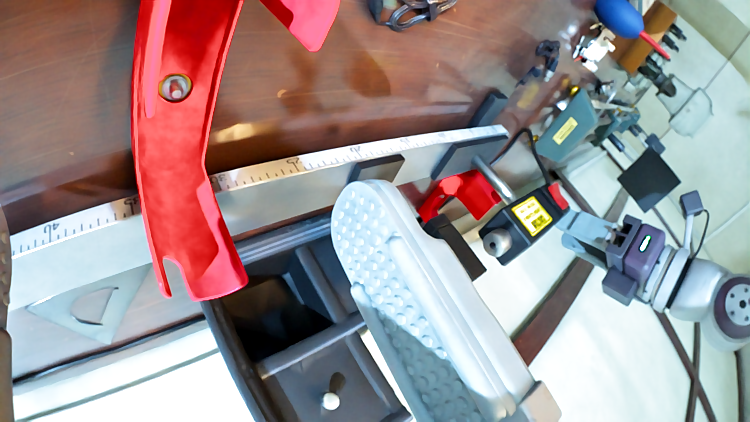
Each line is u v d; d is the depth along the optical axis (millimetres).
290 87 159
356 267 87
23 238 93
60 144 95
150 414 304
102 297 194
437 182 421
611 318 748
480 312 66
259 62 135
